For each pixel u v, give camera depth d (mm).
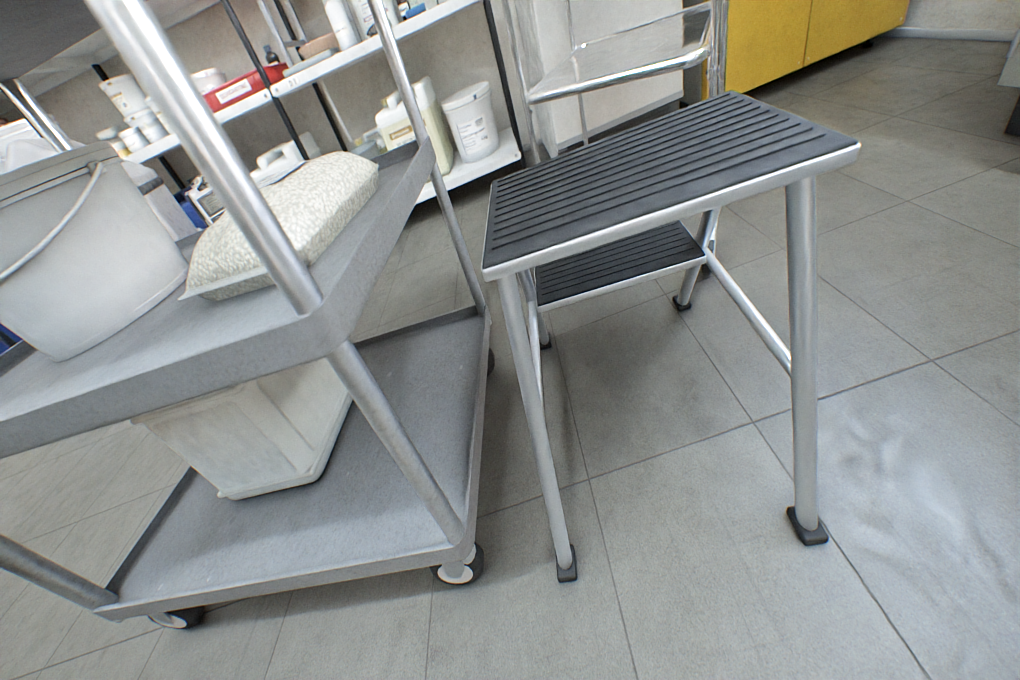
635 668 444
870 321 658
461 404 651
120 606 562
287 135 1925
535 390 435
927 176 868
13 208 407
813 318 374
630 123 1474
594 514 584
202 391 315
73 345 470
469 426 609
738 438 592
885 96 1189
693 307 824
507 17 869
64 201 440
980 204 759
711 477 565
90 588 571
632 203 331
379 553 504
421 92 1565
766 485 533
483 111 1648
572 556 540
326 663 562
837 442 541
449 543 459
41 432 345
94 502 1070
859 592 426
